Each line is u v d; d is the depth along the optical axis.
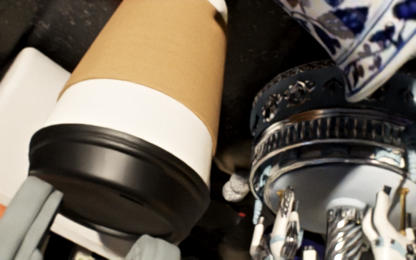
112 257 0.287
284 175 0.225
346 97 0.120
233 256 0.492
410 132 0.198
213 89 0.169
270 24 0.212
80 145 0.135
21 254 0.094
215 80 0.173
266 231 0.370
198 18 0.177
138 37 0.162
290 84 0.230
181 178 0.142
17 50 0.272
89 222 0.176
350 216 0.222
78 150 0.135
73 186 0.146
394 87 0.209
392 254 0.181
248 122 0.281
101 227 0.177
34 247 0.098
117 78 0.149
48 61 0.255
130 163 0.134
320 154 0.208
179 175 0.141
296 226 0.198
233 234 0.438
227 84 0.256
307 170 0.213
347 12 0.096
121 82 0.149
